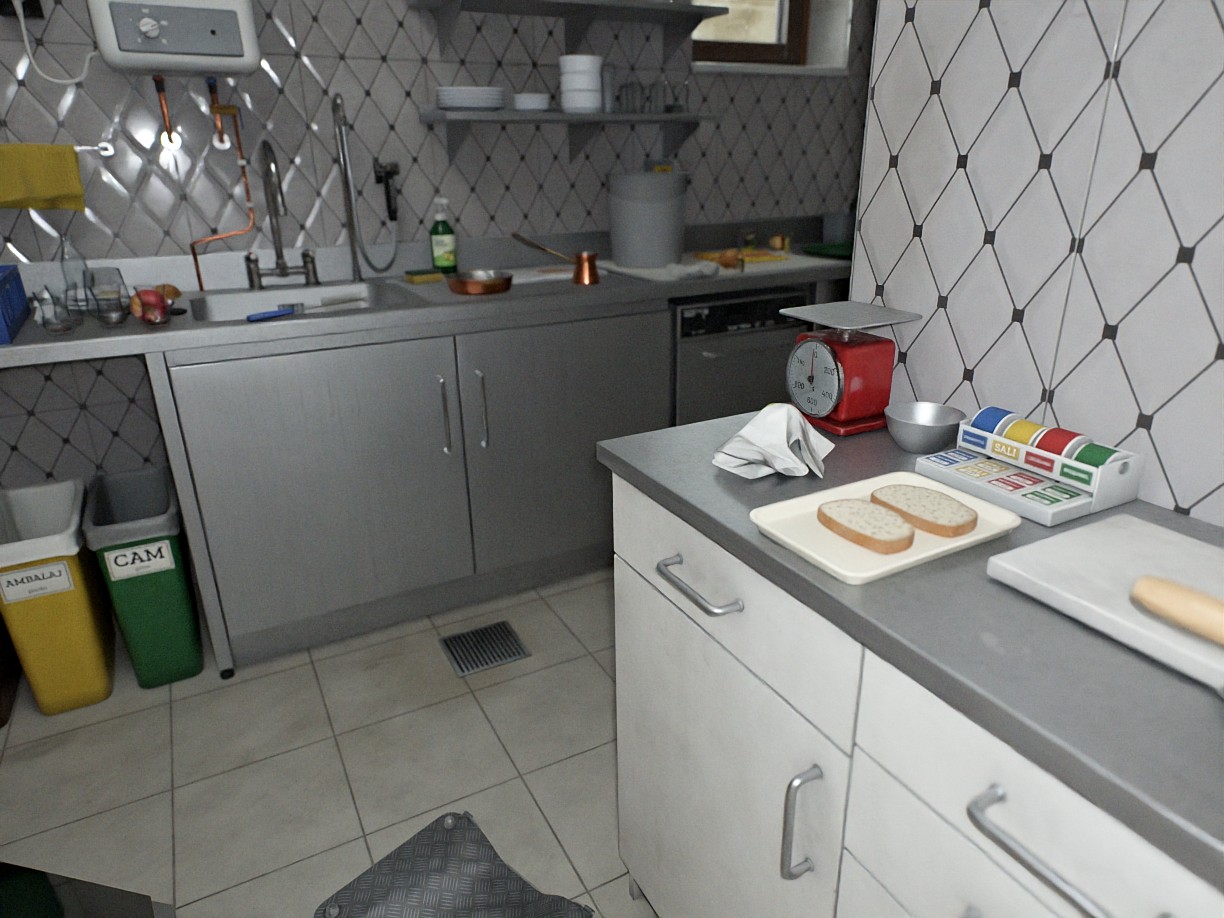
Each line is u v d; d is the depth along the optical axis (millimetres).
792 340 2611
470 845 1427
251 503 1953
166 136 2144
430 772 1757
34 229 2084
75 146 2013
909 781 722
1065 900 599
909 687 699
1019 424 973
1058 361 979
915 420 1113
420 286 2359
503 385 2167
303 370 1912
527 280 2372
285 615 2083
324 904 1317
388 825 1622
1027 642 659
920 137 1095
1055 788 587
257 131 2243
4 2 1886
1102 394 939
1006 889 647
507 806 1663
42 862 1560
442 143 2481
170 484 2098
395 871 1373
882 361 1121
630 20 2595
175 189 2197
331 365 1939
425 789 1711
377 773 1757
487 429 2141
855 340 1119
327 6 2229
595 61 2418
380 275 2501
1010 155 986
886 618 694
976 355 1079
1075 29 894
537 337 2170
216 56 1927
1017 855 580
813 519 869
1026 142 965
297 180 2327
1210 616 520
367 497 2086
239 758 1809
